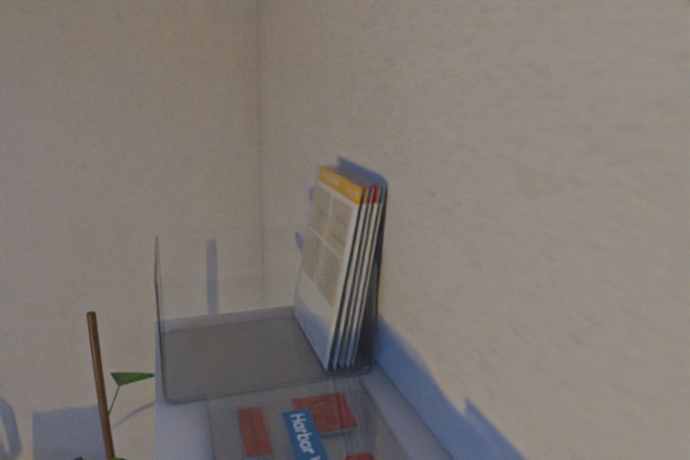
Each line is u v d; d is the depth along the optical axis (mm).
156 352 564
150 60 1063
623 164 244
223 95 1125
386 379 524
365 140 553
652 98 225
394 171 488
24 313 1097
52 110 1025
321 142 707
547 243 297
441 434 431
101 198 1096
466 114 367
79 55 1018
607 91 249
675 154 216
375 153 529
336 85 633
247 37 1113
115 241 1126
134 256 1146
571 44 269
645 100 229
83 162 1068
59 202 1070
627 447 248
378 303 546
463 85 369
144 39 1050
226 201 1182
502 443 349
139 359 1204
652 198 229
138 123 1084
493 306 351
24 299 1091
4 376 1112
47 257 1088
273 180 1037
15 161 1024
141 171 1109
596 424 268
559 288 290
